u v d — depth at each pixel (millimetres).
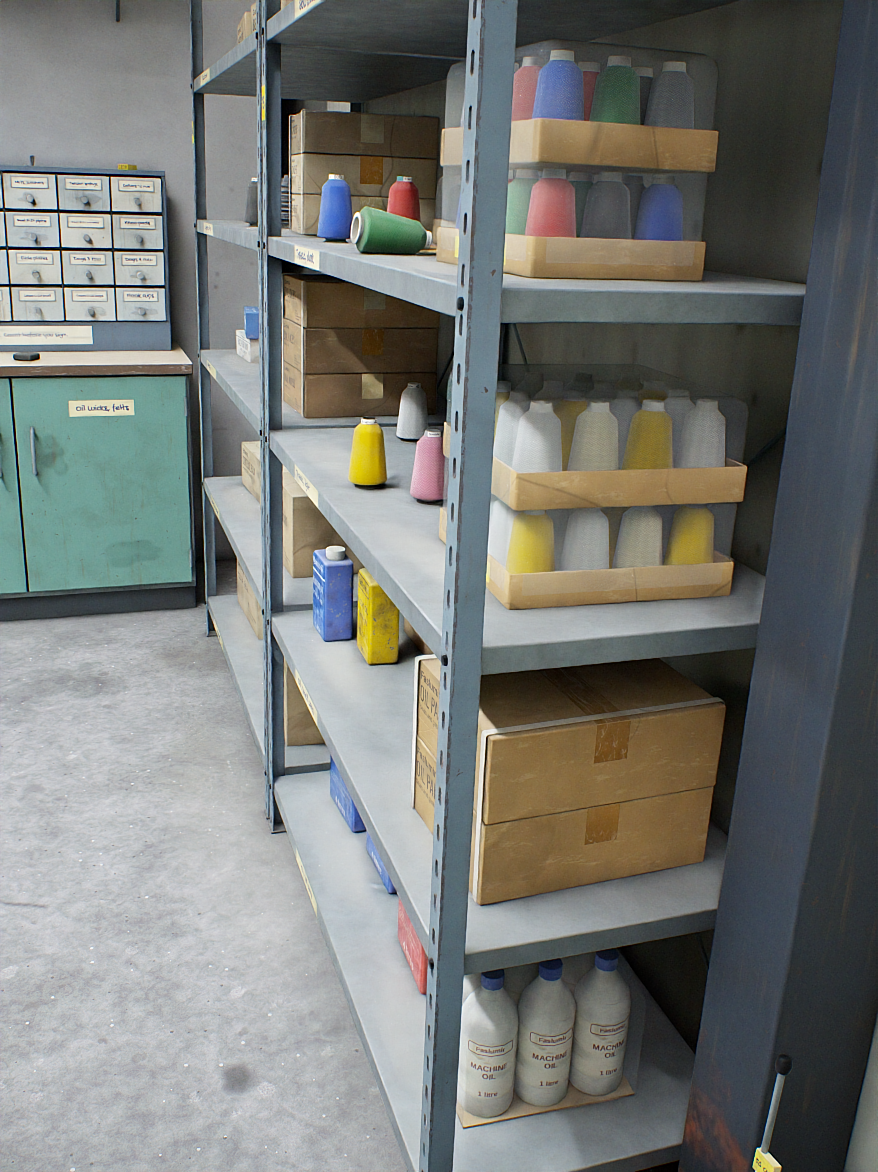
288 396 2524
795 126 1377
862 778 1195
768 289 1225
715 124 1545
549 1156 1537
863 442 1077
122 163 3832
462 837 1271
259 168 2135
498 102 1017
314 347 2345
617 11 1557
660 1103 1637
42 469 3527
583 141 1201
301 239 2054
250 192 2690
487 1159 1528
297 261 1859
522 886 1437
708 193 1575
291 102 4317
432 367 2449
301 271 4336
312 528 2582
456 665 1195
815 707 1177
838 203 1087
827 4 1302
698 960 1743
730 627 1297
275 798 2485
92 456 3562
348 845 2265
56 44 3652
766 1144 1190
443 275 1221
